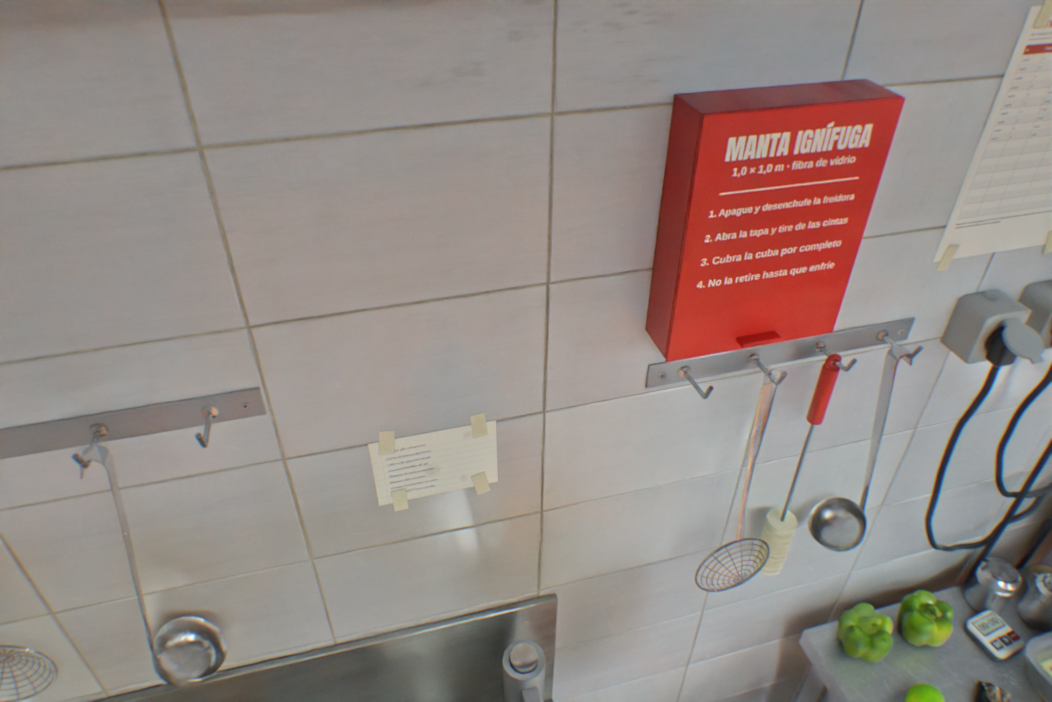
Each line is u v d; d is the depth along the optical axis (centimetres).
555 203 69.9
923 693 113.3
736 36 64.8
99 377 67.7
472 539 96.1
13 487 72.3
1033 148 82.2
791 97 65.8
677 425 93.7
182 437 74.2
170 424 72.3
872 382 99.6
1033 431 119.3
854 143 67.6
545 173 67.8
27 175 55.9
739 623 130.5
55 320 63.4
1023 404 103.0
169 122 56.5
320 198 63.4
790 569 123.9
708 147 63.7
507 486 91.8
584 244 73.6
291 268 66.5
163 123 56.4
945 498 124.3
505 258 72.0
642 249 75.9
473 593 103.2
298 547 88.2
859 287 87.9
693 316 74.9
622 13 61.0
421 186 65.3
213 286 65.5
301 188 62.4
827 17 66.0
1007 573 126.5
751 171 66.3
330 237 65.8
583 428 89.3
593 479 95.5
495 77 61.3
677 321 74.8
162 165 58.2
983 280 93.4
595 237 73.4
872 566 131.7
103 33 51.8
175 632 87.4
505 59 60.6
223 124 57.7
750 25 64.6
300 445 78.9
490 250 71.1
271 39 55.0
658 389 88.8
